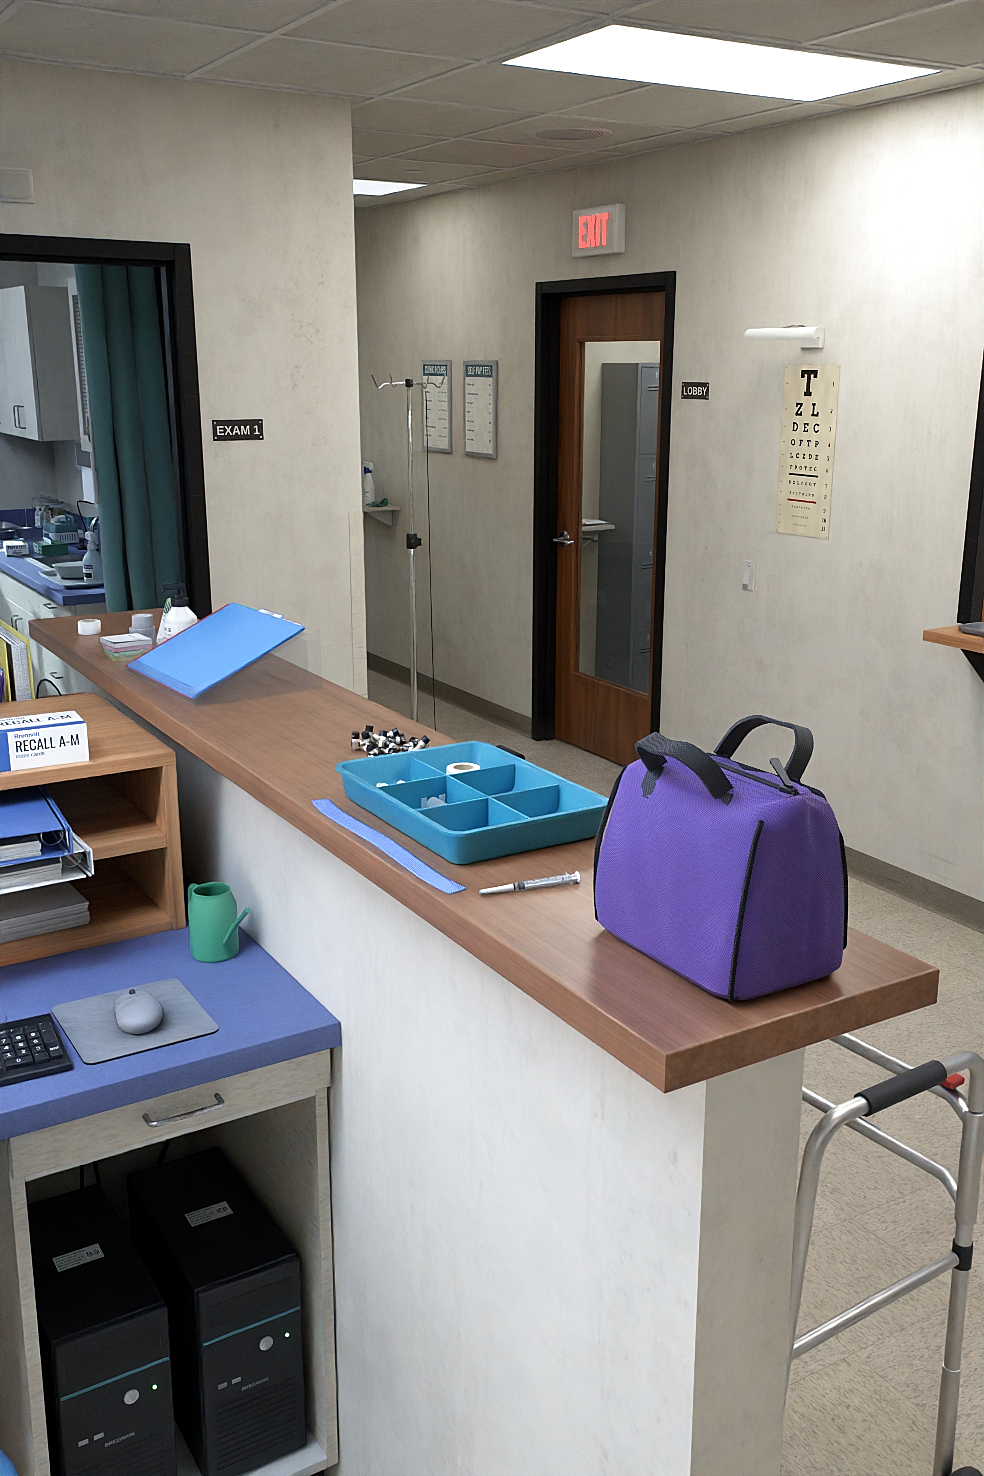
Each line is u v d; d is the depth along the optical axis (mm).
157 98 4030
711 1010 1224
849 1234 2964
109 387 5116
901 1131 3356
